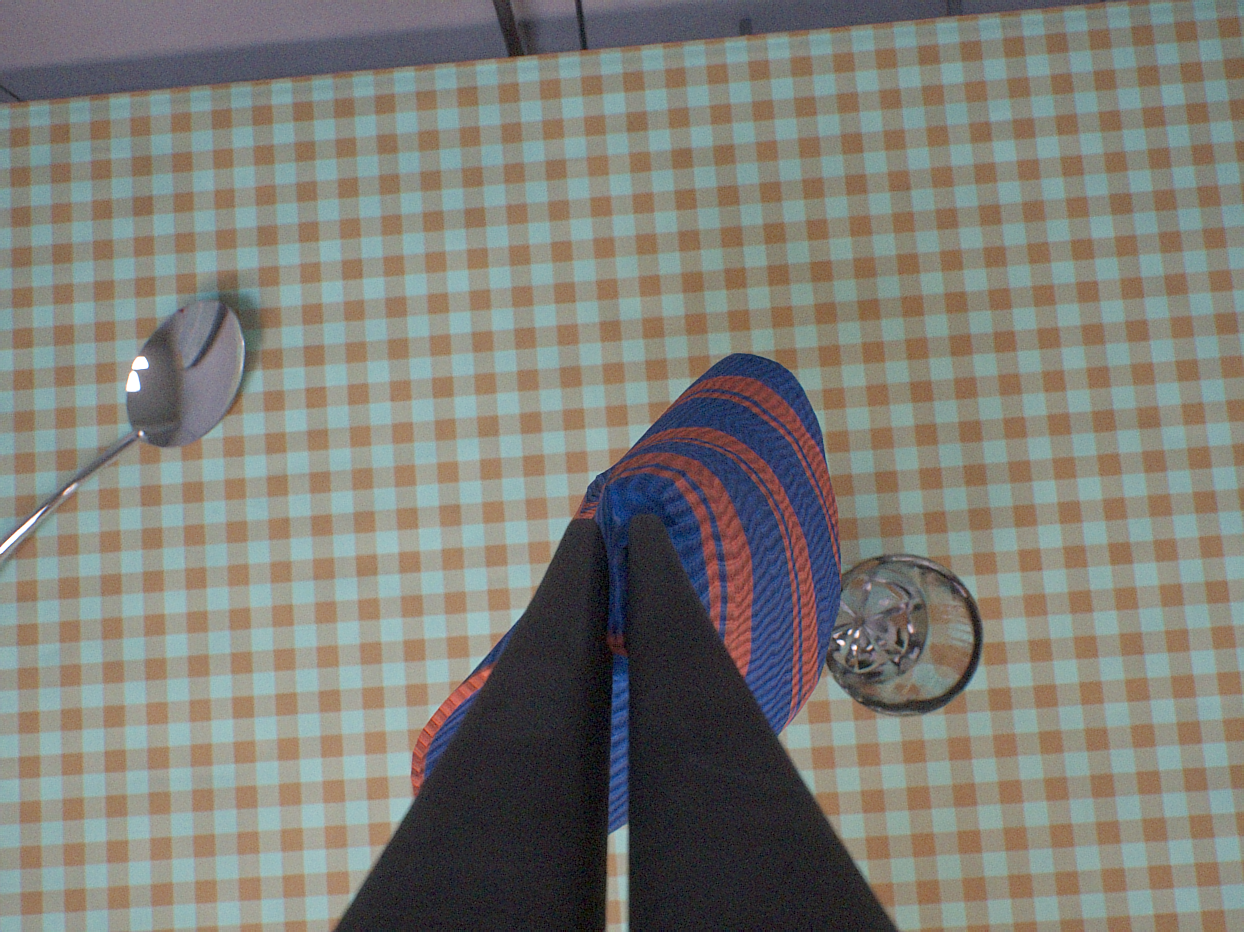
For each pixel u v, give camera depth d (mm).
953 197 599
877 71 609
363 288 608
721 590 113
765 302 597
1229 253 589
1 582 600
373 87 620
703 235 603
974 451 584
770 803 61
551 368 599
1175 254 590
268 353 607
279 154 619
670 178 607
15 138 627
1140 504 577
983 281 593
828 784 569
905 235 598
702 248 602
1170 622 570
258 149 620
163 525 599
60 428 607
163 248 616
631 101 613
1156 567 573
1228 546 573
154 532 599
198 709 587
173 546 597
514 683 73
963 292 593
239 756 584
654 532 91
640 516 94
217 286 612
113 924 577
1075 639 571
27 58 707
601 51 617
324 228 613
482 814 62
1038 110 602
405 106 618
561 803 63
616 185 608
